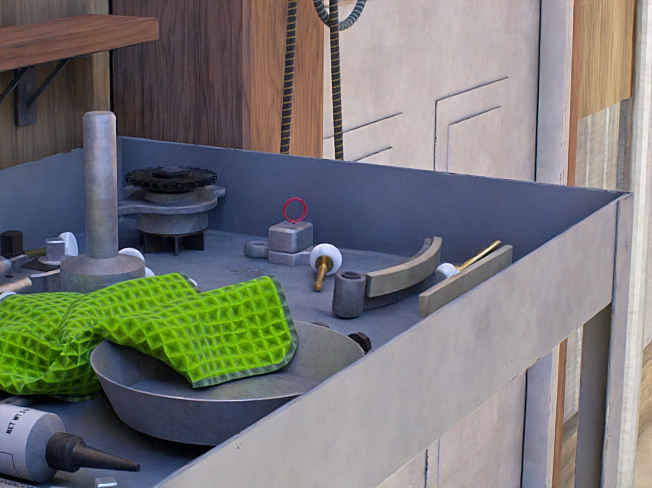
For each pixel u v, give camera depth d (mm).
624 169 2951
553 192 1189
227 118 1348
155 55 1368
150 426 839
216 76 1344
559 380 2459
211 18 1335
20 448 797
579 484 1231
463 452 2228
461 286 1101
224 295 939
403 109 1932
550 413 2441
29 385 909
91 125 1061
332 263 1196
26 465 798
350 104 1803
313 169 1278
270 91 1367
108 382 843
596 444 1217
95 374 921
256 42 1336
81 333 903
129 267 1080
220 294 939
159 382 922
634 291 2747
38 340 925
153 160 1347
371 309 1123
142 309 1000
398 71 1907
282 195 1296
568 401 2811
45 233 1281
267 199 1304
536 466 2466
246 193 1312
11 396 940
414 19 1930
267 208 1305
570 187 1182
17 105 1256
